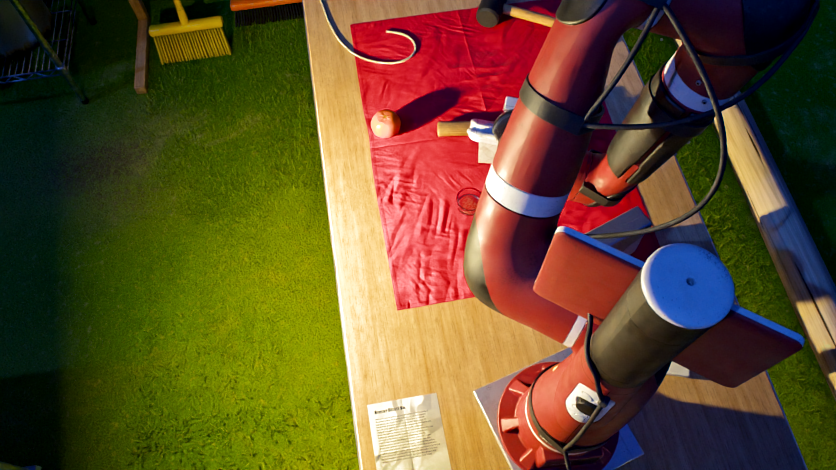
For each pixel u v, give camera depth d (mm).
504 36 1533
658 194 1324
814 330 1184
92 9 2661
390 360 1166
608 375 716
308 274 2082
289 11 2580
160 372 1934
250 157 2298
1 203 2221
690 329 547
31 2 2201
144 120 2378
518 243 807
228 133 2349
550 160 739
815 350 1202
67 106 2419
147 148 2321
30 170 2284
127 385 1916
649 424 1108
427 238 1281
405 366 1161
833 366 1149
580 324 803
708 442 1092
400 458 1086
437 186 1337
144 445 1834
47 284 2074
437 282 1236
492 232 815
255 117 2382
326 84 1470
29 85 2471
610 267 635
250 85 2440
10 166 2293
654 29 665
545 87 703
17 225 2174
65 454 1823
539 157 740
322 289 2057
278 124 2365
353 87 1465
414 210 1311
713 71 707
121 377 1928
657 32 672
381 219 1302
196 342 1978
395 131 1368
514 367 1158
